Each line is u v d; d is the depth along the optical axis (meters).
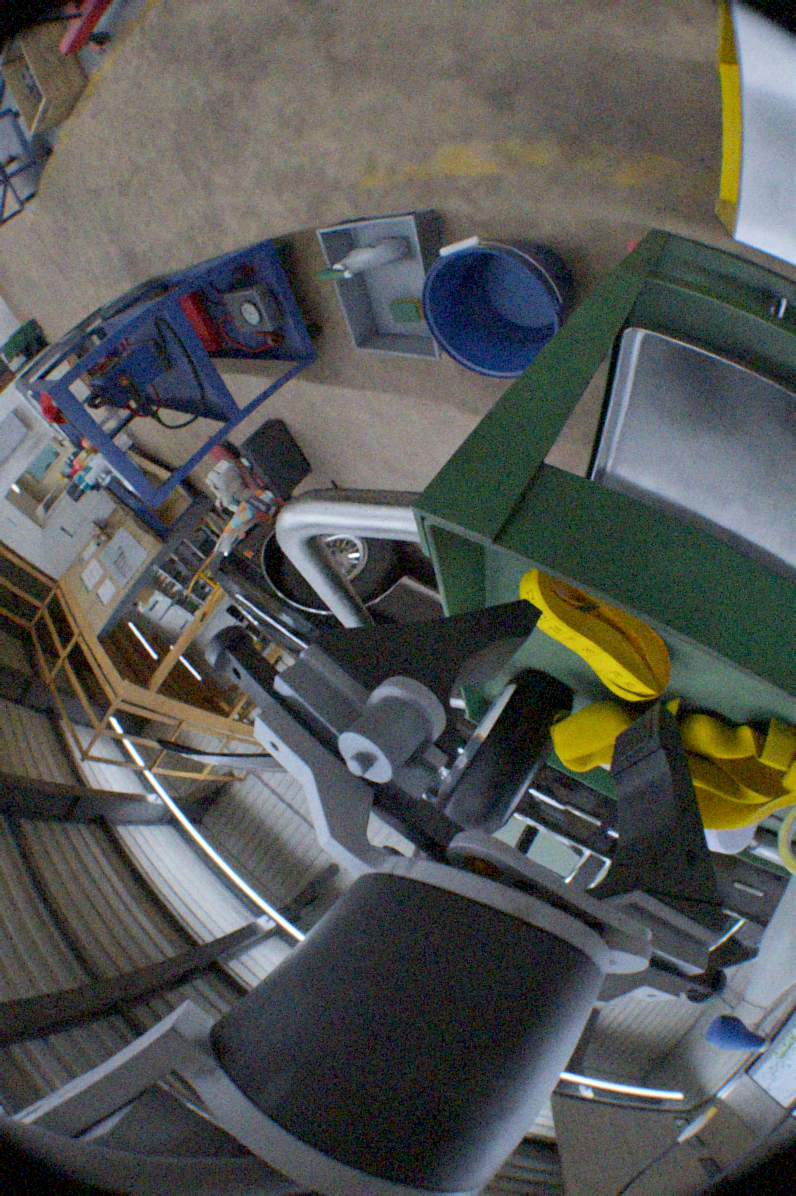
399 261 0.768
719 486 0.368
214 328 1.209
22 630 5.964
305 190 0.644
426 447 1.431
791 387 0.203
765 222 0.111
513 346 0.724
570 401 0.138
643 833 0.088
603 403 0.373
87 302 1.737
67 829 3.140
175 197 0.746
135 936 2.427
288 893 5.259
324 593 0.238
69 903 2.148
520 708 0.287
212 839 5.794
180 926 3.031
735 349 0.233
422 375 1.116
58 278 1.571
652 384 0.332
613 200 0.387
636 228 0.413
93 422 0.650
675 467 0.397
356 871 0.064
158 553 4.362
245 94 0.343
